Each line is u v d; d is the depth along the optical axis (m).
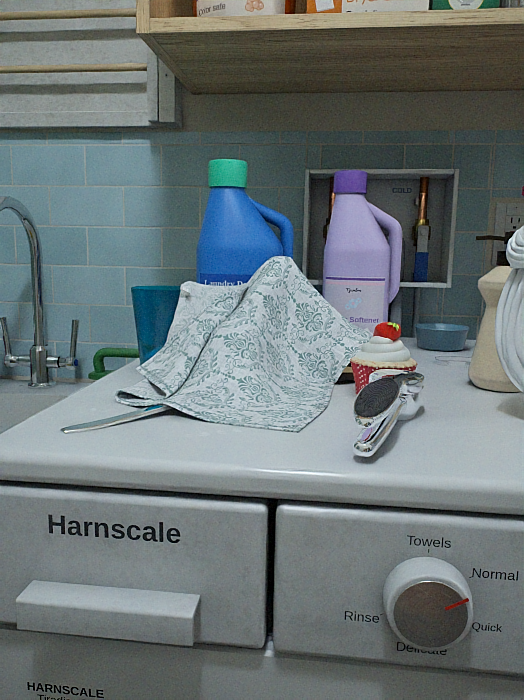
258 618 0.442
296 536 0.428
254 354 0.639
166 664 0.465
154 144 1.166
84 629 0.432
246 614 0.443
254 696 0.460
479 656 0.425
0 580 0.464
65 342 1.254
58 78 1.159
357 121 1.113
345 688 0.449
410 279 1.140
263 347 0.660
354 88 1.076
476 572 0.415
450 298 1.143
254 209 0.903
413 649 0.431
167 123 1.112
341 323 0.713
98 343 1.246
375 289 0.906
